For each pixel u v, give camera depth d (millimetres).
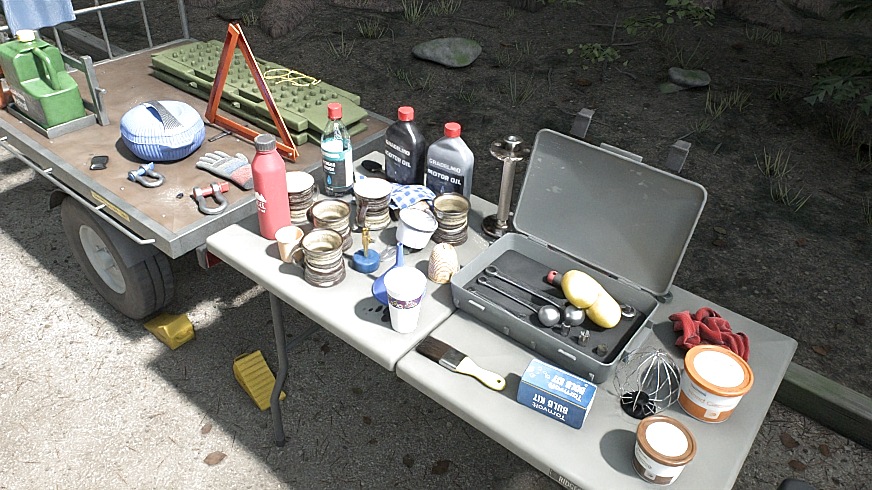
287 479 1846
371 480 1856
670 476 1018
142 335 2268
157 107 1996
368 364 2212
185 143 1969
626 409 1156
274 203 1453
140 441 1924
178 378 2124
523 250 1470
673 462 986
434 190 1640
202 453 1901
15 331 2259
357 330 1289
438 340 1257
